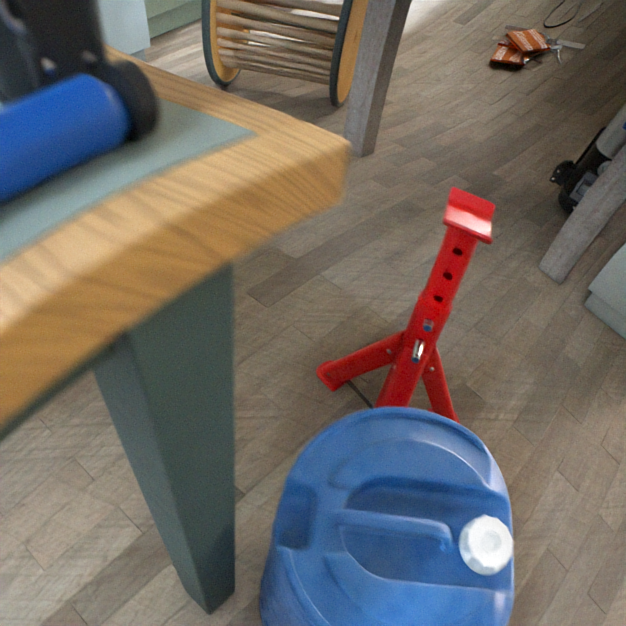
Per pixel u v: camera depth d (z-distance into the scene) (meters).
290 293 1.077
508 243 1.202
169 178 0.128
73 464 0.917
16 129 0.108
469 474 0.491
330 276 1.101
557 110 1.560
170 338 0.214
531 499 0.888
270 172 0.131
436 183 1.312
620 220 1.288
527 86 1.637
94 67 0.126
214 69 1.448
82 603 0.820
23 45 0.116
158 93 0.159
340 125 1.458
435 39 1.815
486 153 1.429
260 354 1.008
